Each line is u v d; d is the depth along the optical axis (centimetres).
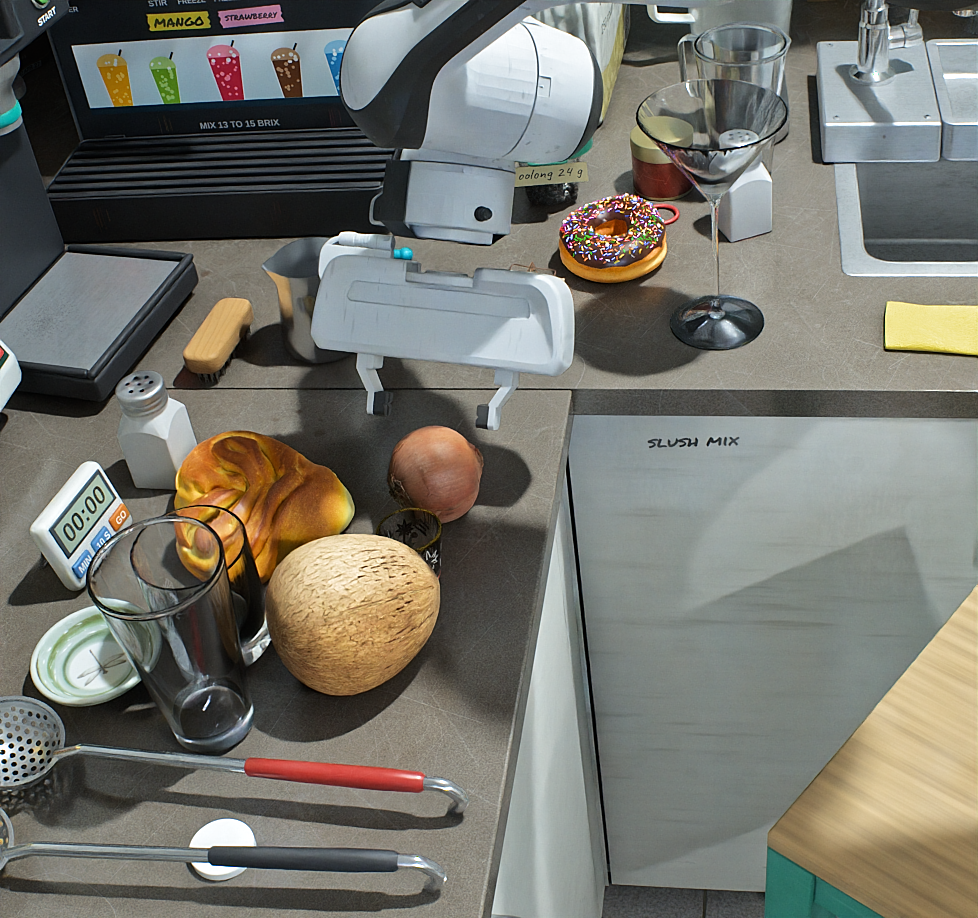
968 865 92.9
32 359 129.0
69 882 90.4
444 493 107.8
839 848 95.2
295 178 145.9
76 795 95.8
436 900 86.8
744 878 172.3
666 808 164.9
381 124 93.4
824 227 138.4
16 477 122.8
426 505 108.2
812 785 99.4
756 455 128.1
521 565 108.0
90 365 127.2
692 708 152.3
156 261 139.4
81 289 137.1
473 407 123.1
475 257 140.9
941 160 162.7
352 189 142.7
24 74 188.3
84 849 88.2
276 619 95.7
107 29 149.9
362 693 100.1
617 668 149.7
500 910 103.3
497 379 107.9
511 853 107.6
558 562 130.8
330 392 126.9
